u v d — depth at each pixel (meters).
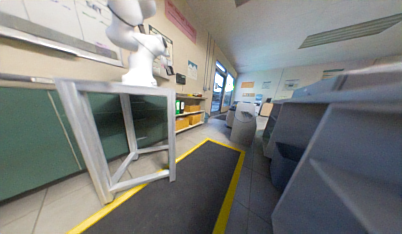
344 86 0.272
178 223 0.406
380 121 0.202
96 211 0.431
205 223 0.411
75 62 0.629
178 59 1.336
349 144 0.233
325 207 0.281
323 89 0.325
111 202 0.466
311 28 1.528
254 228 0.407
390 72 0.229
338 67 2.628
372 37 1.639
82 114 0.317
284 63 2.927
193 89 1.795
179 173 0.672
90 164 0.372
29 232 0.356
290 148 0.701
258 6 1.232
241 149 1.064
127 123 0.662
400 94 0.109
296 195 0.320
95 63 0.703
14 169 0.403
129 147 0.717
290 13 1.300
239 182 0.632
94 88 0.311
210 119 2.528
